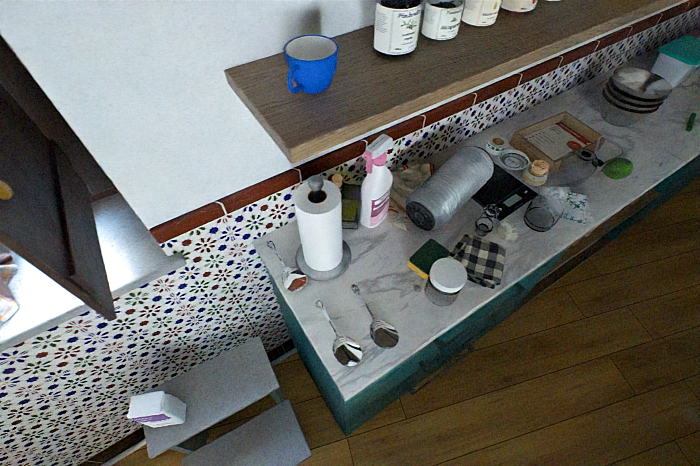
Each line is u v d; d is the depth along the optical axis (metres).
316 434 1.485
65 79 0.507
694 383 1.607
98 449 1.310
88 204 0.798
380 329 0.818
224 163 0.755
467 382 1.608
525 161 1.132
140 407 0.937
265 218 0.938
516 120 1.281
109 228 0.889
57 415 1.030
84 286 0.577
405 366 1.010
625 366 1.651
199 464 1.211
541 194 1.049
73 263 0.563
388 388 1.124
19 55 0.463
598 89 1.399
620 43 1.376
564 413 1.533
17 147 0.586
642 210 1.728
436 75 0.608
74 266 0.561
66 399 1.002
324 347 0.795
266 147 0.788
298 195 0.745
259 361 1.169
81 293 0.571
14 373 0.828
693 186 2.331
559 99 1.358
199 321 1.099
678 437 1.481
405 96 0.571
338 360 0.768
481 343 1.713
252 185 0.839
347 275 0.903
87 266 0.607
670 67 1.343
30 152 0.626
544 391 1.586
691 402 1.560
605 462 1.429
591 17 0.741
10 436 0.978
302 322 0.829
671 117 1.293
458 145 1.200
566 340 1.723
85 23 0.477
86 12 0.470
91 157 0.837
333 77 0.570
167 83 0.585
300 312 0.844
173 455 1.439
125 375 1.080
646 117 1.293
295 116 0.540
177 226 0.783
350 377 0.757
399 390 1.315
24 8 0.436
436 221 0.913
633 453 1.447
